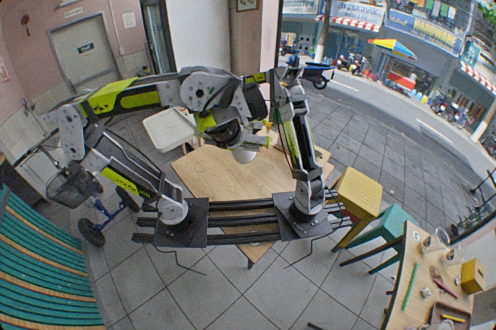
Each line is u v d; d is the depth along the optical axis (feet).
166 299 2.546
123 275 2.739
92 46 4.866
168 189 1.173
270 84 1.223
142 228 3.733
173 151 6.118
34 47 2.245
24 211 1.307
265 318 2.397
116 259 2.987
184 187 4.842
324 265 3.161
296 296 2.705
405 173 5.308
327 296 2.627
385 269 2.819
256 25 3.218
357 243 3.043
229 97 0.664
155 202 1.078
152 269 2.991
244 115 0.768
